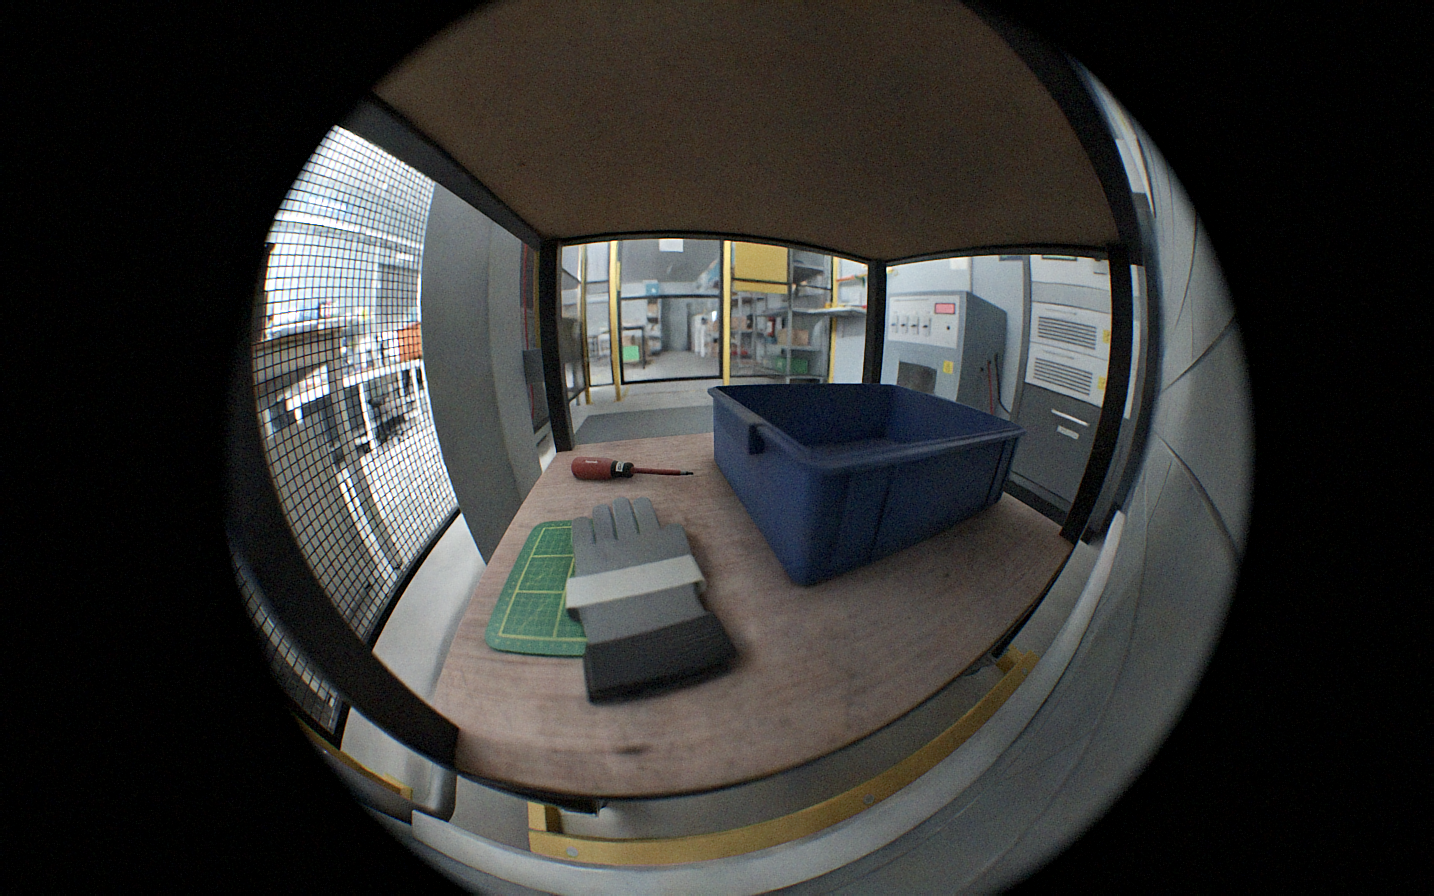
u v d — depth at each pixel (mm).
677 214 370
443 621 412
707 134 170
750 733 119
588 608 182
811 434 520
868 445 538
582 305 2244
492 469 468
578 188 235
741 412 291
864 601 212
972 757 130
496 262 362
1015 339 1173
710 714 131
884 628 184
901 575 235
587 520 286
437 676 279
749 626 196
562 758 85
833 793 224
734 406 314
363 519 617
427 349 342
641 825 168
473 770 51
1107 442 169
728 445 380
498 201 192
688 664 149
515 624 166
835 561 224
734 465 364
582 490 378
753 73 89
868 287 585
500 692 111
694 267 8703
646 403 2524
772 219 396
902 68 54
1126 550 213
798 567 226
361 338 1259
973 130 86
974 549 252
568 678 139
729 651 159
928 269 1676
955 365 1185
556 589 210
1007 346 1240
